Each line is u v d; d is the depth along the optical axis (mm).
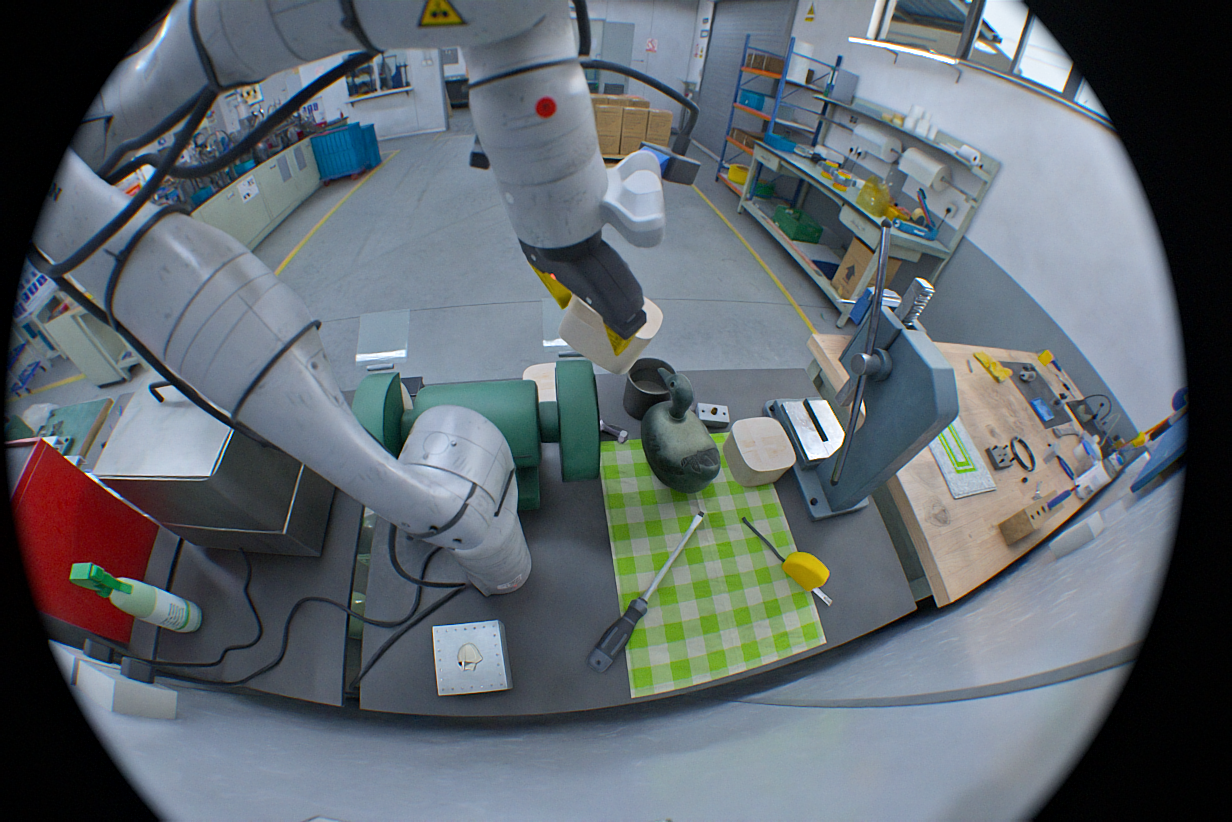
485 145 177
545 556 546
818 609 504
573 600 508
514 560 426
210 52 67
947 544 547
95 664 125
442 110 5496
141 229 97
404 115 5390
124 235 90
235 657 368
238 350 151
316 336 200
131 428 301
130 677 148
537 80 143
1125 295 692
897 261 1995
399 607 474
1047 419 812
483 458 285
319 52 100
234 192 2300
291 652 399
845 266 2253
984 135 1283
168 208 110
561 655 458
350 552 513
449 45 107
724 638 479
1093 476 558
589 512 596
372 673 408
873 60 1896
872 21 1703
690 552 561
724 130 4612
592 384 468
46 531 188
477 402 469
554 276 315
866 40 1614
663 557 554
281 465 421
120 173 85
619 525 584
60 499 228
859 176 2549
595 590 519
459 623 472
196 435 312
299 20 76
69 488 251
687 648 470
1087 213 797
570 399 456
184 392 187
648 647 470
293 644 407
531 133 162
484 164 195
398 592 487
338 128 3566
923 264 2123
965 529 566
